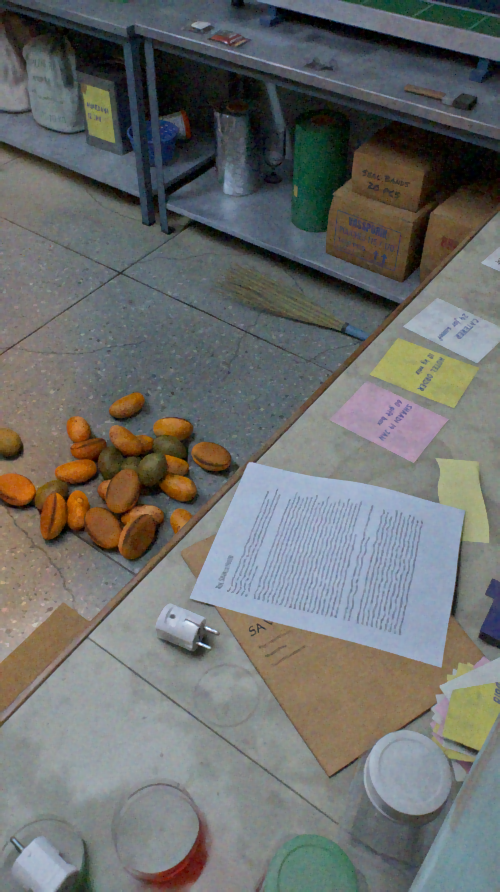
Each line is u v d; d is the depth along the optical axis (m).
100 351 2.429
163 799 0.702
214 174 2.959
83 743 0.737
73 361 2.395
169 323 2.530
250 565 0.872
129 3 2.548
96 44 3.329
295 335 2.489
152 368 2.375
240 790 0.708
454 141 2.376
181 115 3.074
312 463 0.986
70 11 2.495
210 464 2.034
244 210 2.777
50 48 2.992
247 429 2.195
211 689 0.775
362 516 0.895
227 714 0.757
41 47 3.002
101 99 2.936
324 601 0.831
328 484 0.952
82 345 2.449
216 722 0.751
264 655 0.796
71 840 0.678
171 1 2.564
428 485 0.962
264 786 0.710
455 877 0.223
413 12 2.140
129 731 0.745
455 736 0.685
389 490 0.936
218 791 0.707
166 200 2.822
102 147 3.090
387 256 2.438
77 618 1.761
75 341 2.463
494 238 1.356
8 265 2.755
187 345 2.452
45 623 1.751
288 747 0.735
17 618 1.771
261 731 0.745
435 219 2.283
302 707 0.758
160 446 2.061
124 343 2.457
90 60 3.070
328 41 2.271
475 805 0.237
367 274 2.504
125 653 0.801
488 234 1.365
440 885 0.222
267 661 0.791
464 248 1.333
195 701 0.766
